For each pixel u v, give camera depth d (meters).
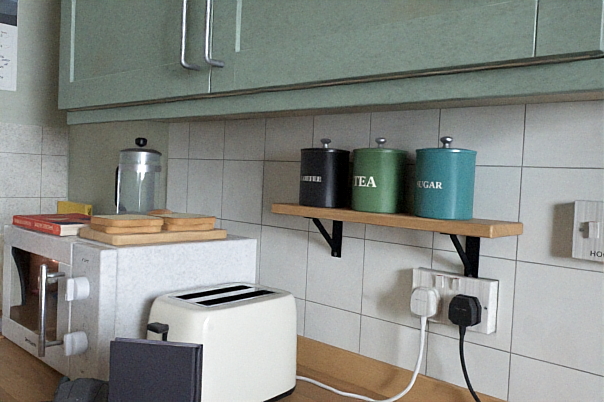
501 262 0.917
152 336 0.933
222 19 0.917
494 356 0.924
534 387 0.879
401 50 0.679
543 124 0.871
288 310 1.018
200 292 1.018
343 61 0.741
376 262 1.088
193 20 0.972
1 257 1.582
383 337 1.076
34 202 1.958
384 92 0.723
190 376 0.660
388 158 0.963
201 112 0.992
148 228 1.075
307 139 1.215
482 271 0.939
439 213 0.879
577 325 0.836
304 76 0.790
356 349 1.121
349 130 1.135
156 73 1.053
